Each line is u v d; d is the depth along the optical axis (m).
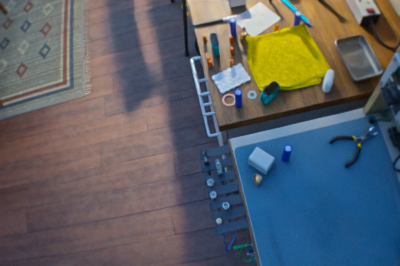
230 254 1.494
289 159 0.864
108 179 1.681
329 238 0.781
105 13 2.096
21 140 1.815
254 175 0.828
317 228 0.793
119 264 1.520
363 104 1.034
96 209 1.629
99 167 1.711
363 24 0.997
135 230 1.574
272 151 0.877
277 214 0.816
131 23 2.038
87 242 1.571
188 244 1.529
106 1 2.136
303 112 0.947
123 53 1.958
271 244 0.791
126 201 1.631
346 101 0.939
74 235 1.588
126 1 2.115
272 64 0.964
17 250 1.580
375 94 0.801
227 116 0.927
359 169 0.835
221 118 0.927
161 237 1.552
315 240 0.783
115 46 1.983
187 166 1.668
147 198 1.627
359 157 0.846
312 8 1.040
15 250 1.581
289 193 0.832
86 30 2.059
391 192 0.803
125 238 1.564
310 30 1.008
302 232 0.794
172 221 1.575
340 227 0.787
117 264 1.520
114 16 2.076
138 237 1.560
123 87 1.870
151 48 1.950
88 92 1.883
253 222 0.815
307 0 1.054
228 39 1.021
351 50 0.954
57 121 1.835
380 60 0.948
